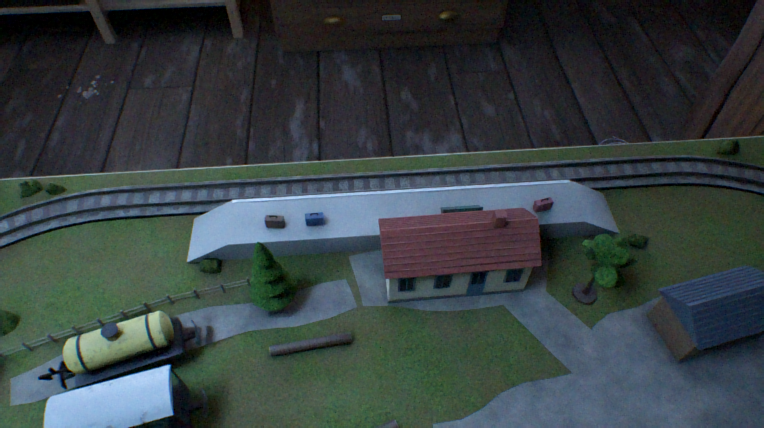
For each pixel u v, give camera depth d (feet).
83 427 1.861
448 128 6.949
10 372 2.320
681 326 2.287
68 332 2.434
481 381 2.310
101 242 2.733
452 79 7.548
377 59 7.809
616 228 2.800
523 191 2.785
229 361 2.357
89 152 6.648
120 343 2.108
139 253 2.694
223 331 2.441
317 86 7.441
